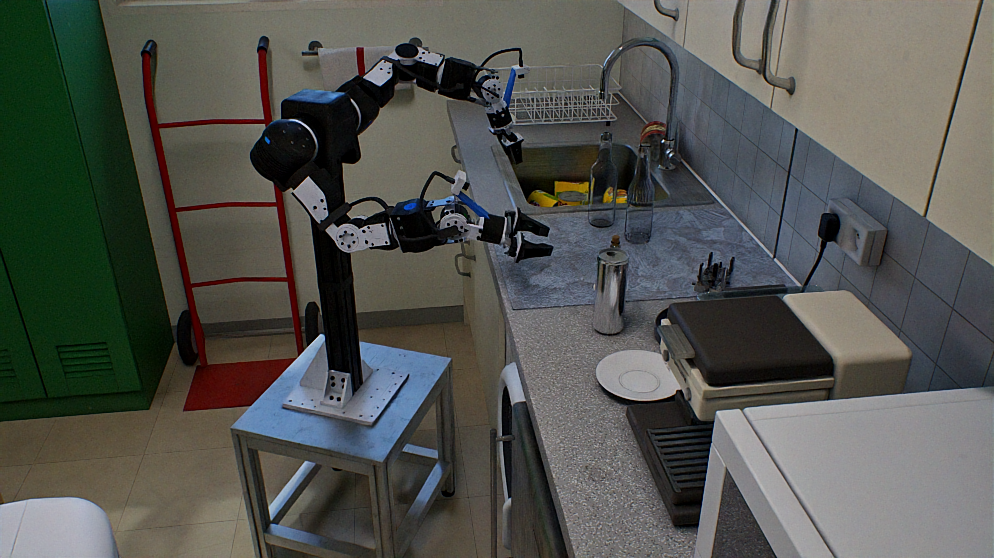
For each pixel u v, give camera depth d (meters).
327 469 2.587
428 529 2.365
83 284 2.583
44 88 2.294
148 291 2.932
